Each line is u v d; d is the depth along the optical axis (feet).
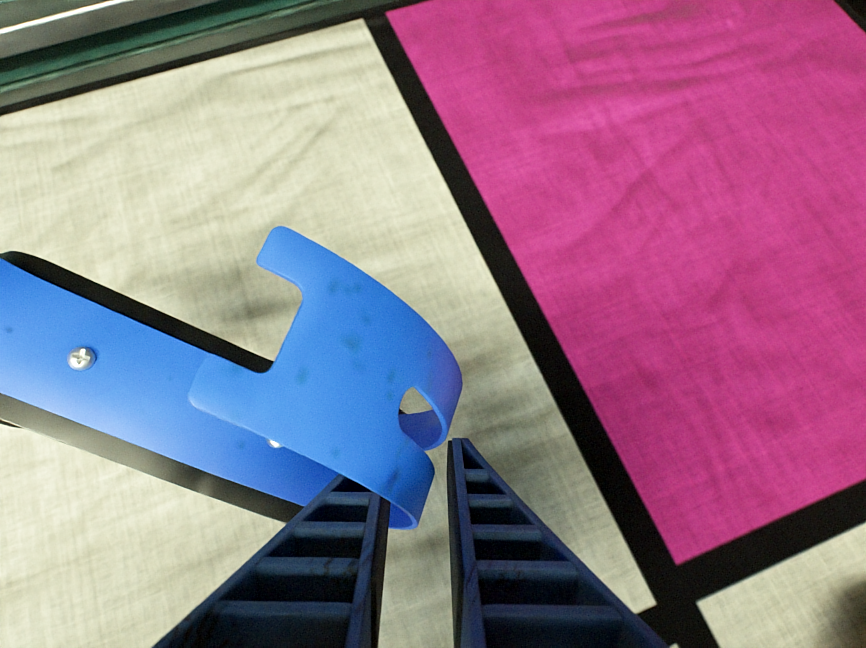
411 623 0.966
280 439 0.328
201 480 0.634
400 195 1.309
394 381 0.386
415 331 0.403
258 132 1.381
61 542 1.015
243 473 0.638
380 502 0.398
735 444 1.086
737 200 1.306
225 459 0.642
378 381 0.375
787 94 1.433
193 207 1.295
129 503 1.041
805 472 1.066
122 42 1.760
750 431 1.096
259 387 0.327
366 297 0.374
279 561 0.333
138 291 1.211
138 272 1.229
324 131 1.382
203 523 1.028
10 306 0.598
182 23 1.781
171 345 0.651
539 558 0.373
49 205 1.296
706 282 1.223
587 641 0.303
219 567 0.999
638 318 1.189
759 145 1.369
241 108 1.410
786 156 1.356
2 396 0.582
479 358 1.153
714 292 1.213
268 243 0.349
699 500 1.046
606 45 1.498
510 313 1.193
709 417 1.107
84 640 0.954
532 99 1.424
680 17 1.540
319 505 0.392
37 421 0.588
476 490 0.439
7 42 1.546
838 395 1.125
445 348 0.435
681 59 1.479
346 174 1.332
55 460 1.071
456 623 0.338
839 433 1.095
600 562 1.004
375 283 0.380
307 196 1.308
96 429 0.604
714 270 1.234
